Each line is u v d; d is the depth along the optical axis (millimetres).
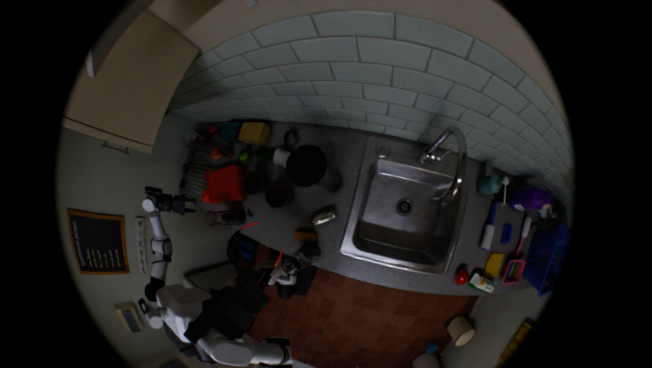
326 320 1419
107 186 437
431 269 502
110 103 111
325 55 304
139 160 691
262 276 385
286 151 722
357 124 628
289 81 441
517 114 149
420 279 512
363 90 405
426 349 872
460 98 259
